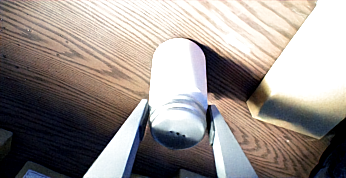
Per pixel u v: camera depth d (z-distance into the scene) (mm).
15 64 233
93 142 303
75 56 225
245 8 193
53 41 216
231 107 260
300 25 201
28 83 247
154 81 163
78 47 219
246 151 306
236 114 266
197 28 205
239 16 197
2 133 283
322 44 180
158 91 147
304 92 208
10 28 210
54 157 325
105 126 284
